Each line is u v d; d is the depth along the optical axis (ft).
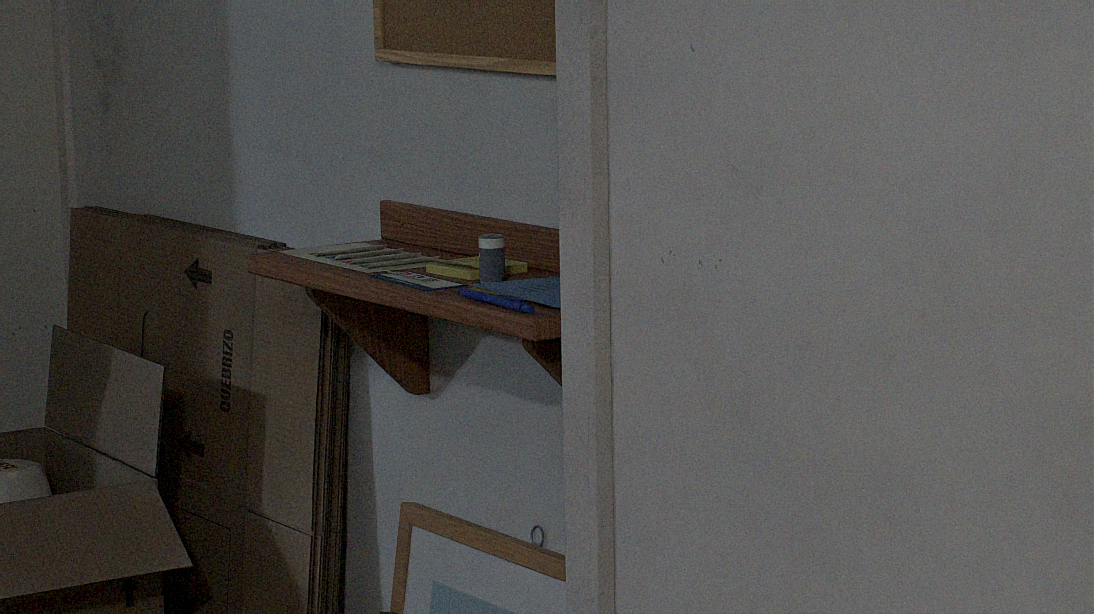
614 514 7.204
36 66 11.549
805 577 6.246
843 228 5.972
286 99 9.859
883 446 5.935
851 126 5.905
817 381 6.120
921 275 5.753
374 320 9.023
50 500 9.634
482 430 8.948
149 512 9.746
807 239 6.092
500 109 8.618
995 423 5.597
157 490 9.846
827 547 6.158
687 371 6.579
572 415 7.357
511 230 8.565
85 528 9.584
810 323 6.118
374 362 9.525
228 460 10.174
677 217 6.541
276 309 9.824
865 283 5.925
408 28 8.977
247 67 10.095
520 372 8.702
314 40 9.623
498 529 8.935
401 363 9.116
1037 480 5.502
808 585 6.240
